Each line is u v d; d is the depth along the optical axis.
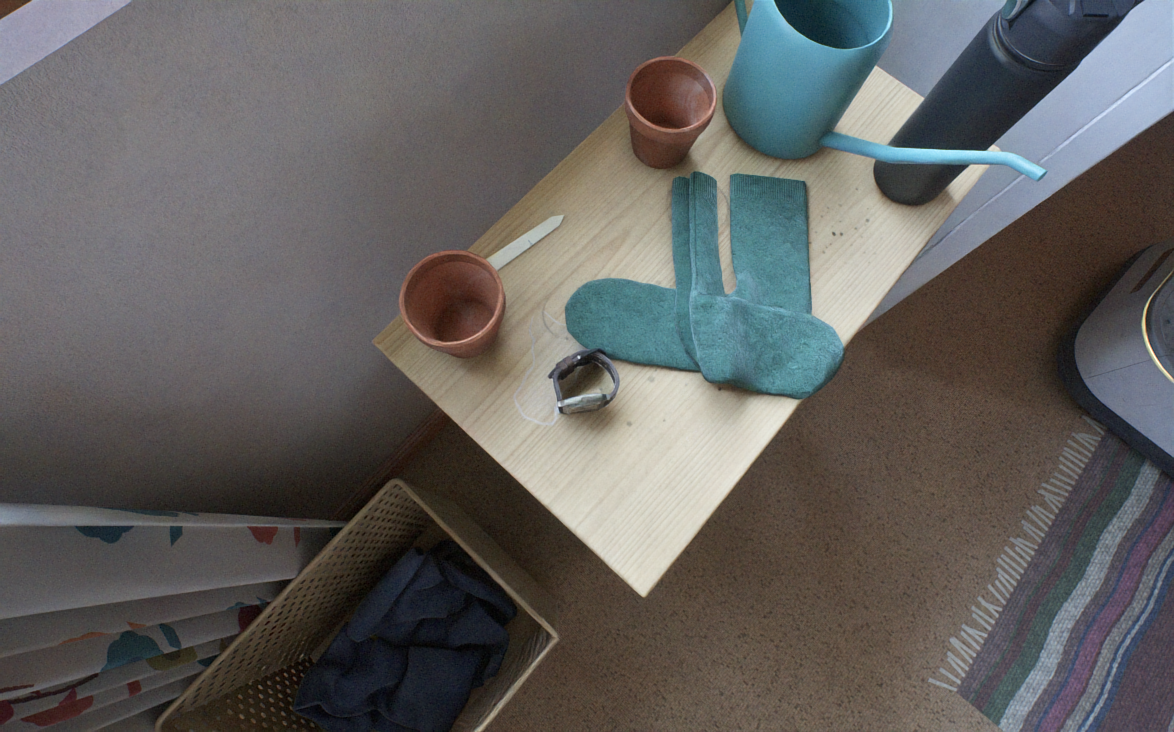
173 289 0.472
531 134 0.751
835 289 0.561
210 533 0.619
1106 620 1.184
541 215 0.575
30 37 0.315
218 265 0.492
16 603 0.397
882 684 1.142
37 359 0.423
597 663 1.138
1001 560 1.212
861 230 0.580
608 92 0.840
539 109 0.725
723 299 0.505
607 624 1.158
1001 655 1.158
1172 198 1.466
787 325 0.526
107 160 0.368
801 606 1.177
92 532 0.474
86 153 0.356
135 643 0.584
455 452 1.245
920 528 1.226
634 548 0.490
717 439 0.518
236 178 0.448
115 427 0.525
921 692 1.140
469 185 0.718
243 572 0.653
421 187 0.643
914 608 1.182
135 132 0.369
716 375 0.497
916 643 1.164
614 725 1.109
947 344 1.343
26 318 0.397
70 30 0.317
